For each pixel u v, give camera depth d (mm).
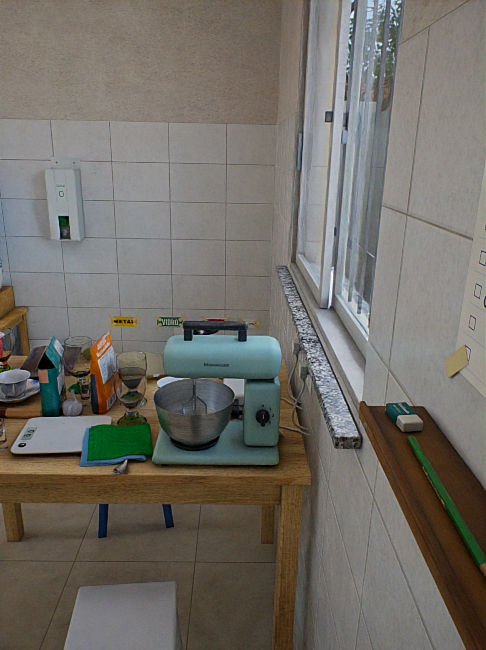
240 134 2654
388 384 674
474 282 432
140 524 2114
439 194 515
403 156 628
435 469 436
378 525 709
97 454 1215
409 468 436
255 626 1671
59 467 1195
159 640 1121
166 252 2842
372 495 742
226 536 2058
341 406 893
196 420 1156
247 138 2661
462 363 451
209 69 2562
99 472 1180
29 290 2899
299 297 1557
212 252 2845
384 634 674
